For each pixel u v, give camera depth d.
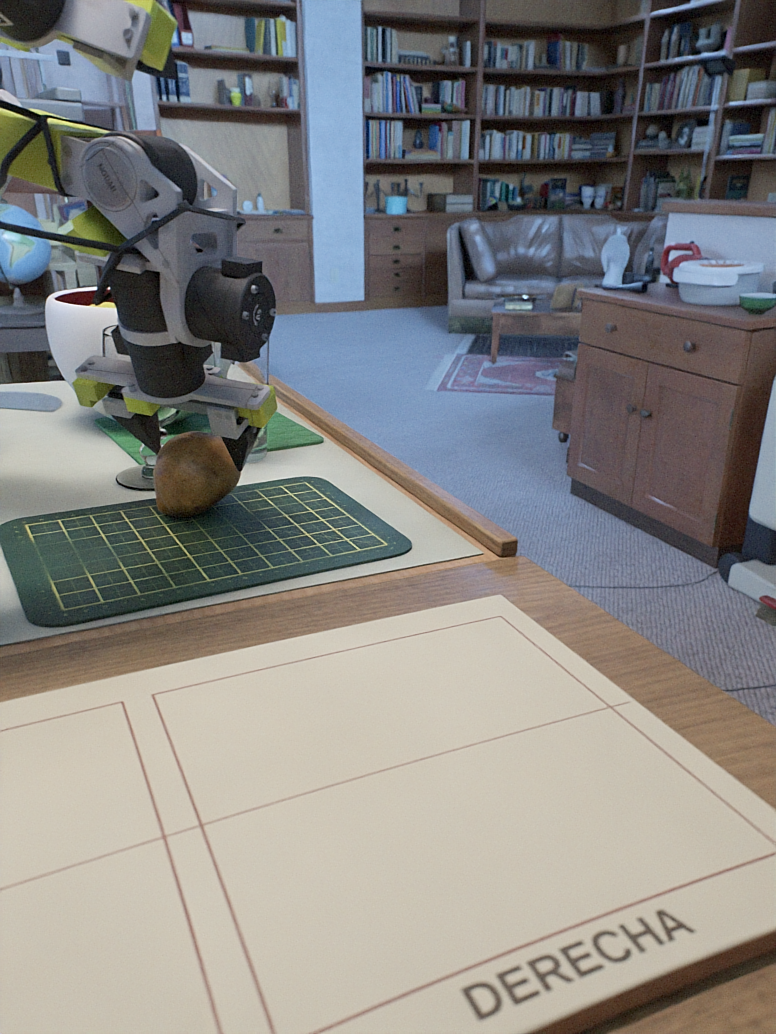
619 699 0.527
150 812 0.435
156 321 0.689
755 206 3.009
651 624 2.527
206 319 0.662
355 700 0.522
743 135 6.830
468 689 0.534
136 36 0.555
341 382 5.279
